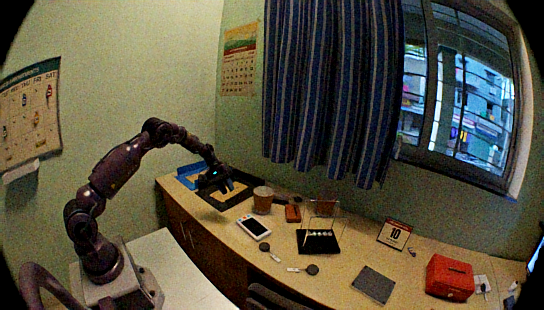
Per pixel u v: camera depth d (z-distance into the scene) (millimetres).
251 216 777
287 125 817
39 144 322
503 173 324
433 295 303
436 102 552
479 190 396
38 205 317
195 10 900
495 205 313
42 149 346
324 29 577
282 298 312
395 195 707
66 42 299
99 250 212
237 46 1069
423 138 659
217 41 1161
